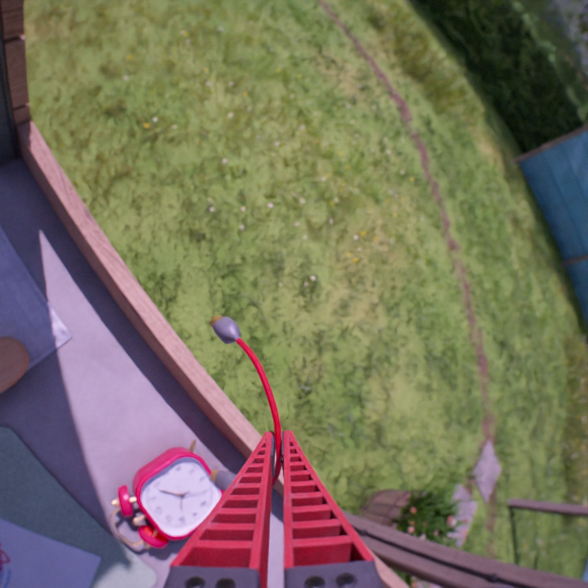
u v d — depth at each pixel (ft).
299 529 0.280
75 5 5.658
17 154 1.230
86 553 1.026
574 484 13.033
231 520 0.308
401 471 6.793
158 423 1.350
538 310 14.546
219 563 0.252
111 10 6.042
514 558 9.164
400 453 7.368
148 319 1.225
